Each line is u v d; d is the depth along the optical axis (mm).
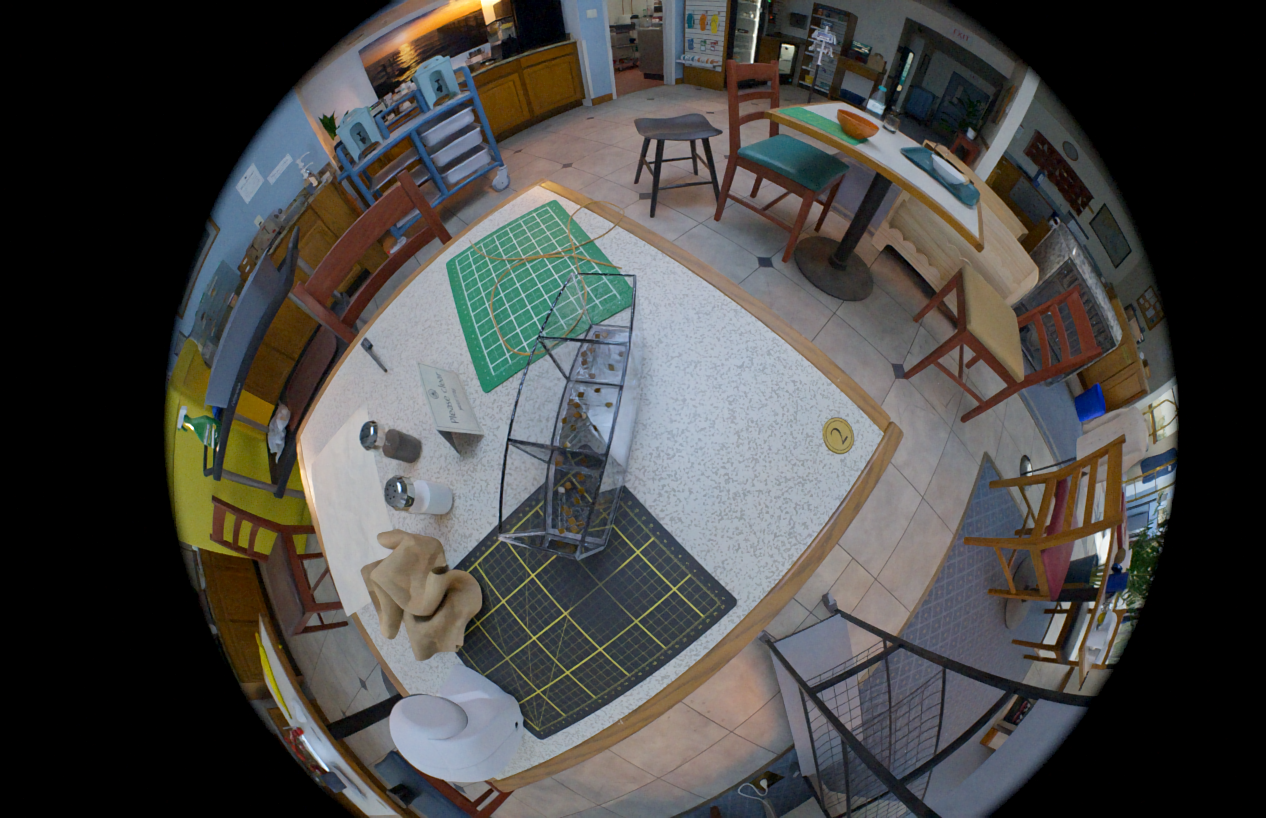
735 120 820
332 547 263
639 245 391
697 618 262
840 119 530
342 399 333
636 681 242
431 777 312
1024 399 1137
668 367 337
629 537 285
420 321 366
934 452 1058
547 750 207
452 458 308
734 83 663
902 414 1107
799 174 877
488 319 357
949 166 528
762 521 291
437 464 306
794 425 318
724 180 1136
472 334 351
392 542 234
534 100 1673
